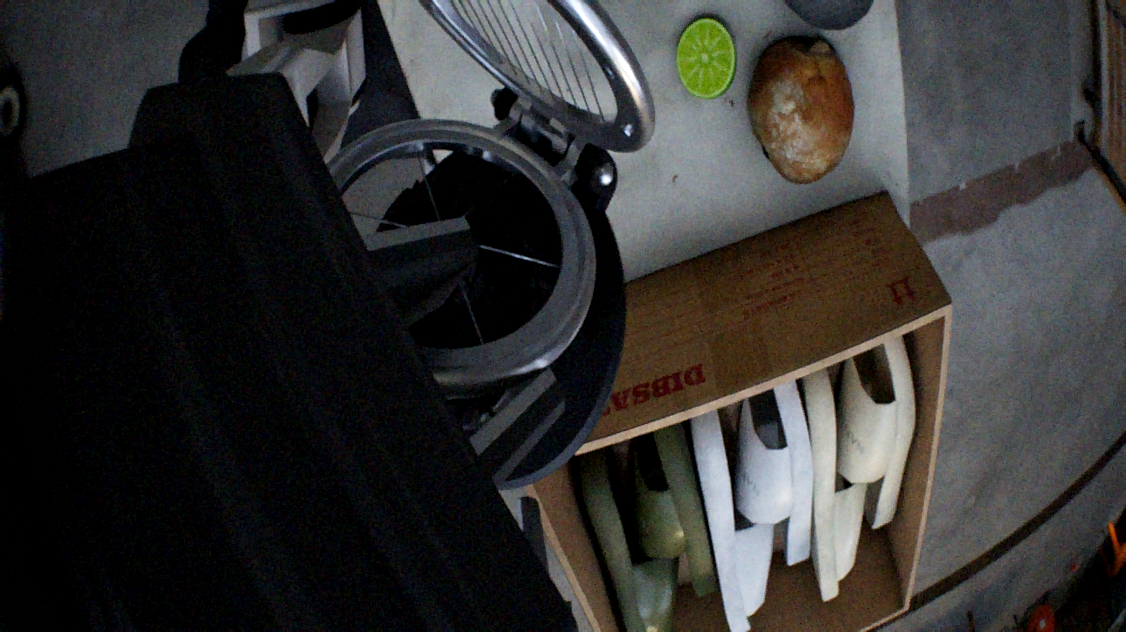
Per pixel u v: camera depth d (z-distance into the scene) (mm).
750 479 614
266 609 59
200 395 64
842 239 526
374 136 188
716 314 530
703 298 549
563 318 160
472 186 189
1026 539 2231
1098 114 1144
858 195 553
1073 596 2845
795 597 747
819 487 618
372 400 84
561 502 596
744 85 509
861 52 484
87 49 1181
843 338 456
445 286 155
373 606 71
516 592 87
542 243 194
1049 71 1147
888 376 561
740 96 514
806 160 475
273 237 82
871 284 477
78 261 54
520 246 179
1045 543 2297
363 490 76
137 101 1280
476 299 214
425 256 134
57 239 52
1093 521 2323
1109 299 1502
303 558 66
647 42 495
